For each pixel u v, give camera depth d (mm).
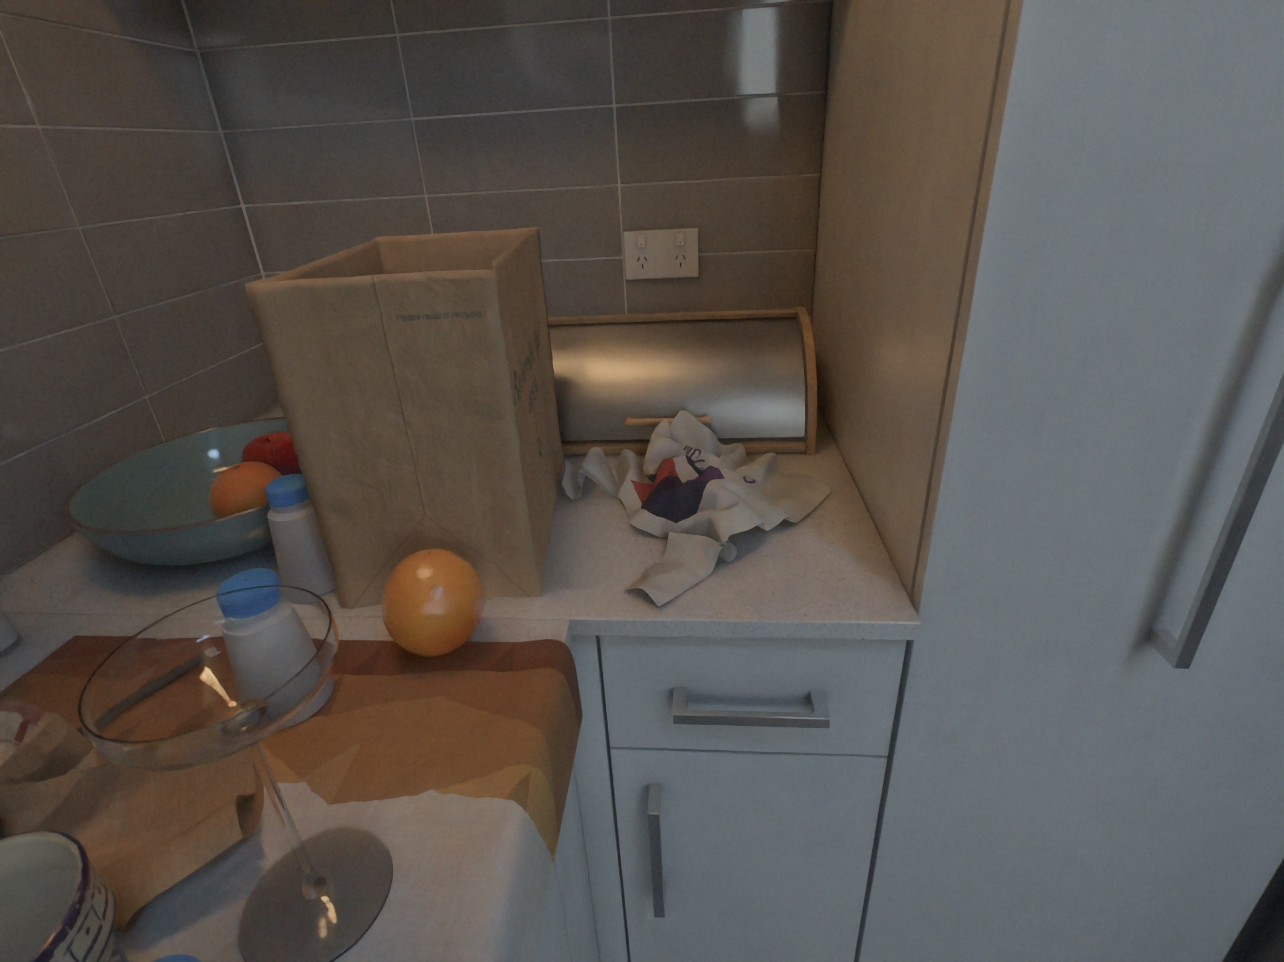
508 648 534
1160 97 382
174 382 895
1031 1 368
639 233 994
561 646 532
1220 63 373
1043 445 482
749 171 951
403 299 483
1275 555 506
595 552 657
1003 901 715
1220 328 436
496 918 348
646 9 875
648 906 773
